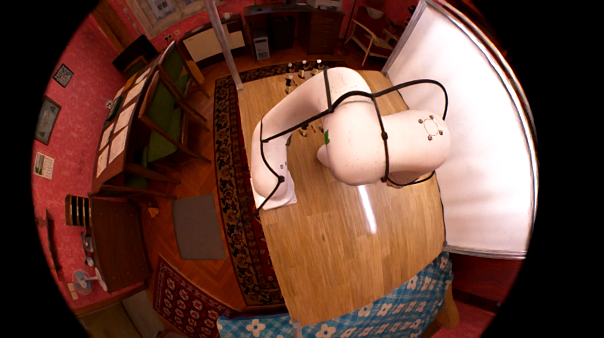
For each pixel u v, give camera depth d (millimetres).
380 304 611
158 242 1149
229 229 1186
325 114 157
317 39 1351
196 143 1378
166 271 1066
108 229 625
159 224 1195
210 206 1231
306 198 546
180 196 1261
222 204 1233
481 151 220
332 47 1487
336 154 147
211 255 1133
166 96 678
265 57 1602
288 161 577
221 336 563
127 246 809
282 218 532
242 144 1348
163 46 1097
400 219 514
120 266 600
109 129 631
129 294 616
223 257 1131
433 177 548
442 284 517
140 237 1051
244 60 1649
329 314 432
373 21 1094
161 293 983
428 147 93
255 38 1278
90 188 587
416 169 113
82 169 476
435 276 591
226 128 1391
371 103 137
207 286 1063
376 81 680
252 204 1230
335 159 149
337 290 460
